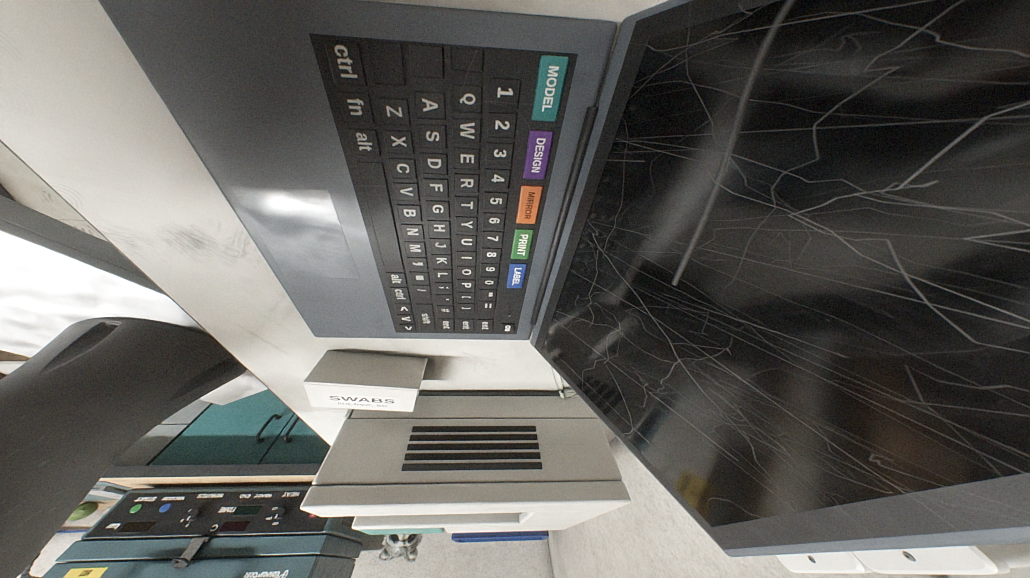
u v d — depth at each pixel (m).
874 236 0.084
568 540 0.893
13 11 0.140
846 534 0.109
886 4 0.072
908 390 0.086
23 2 0.138
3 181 0.972
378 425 0.386
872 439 0.096
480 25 0.137
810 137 0.090
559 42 0.142
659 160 0.135
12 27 0.144
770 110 0.096
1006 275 0.068
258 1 0.129
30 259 0.343
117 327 0.409
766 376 0.119
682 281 0.141
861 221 0.085
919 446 0.087
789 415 0.115
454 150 0.176
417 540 0.925
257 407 1.042
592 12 0.146
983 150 0.066
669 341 0.157
